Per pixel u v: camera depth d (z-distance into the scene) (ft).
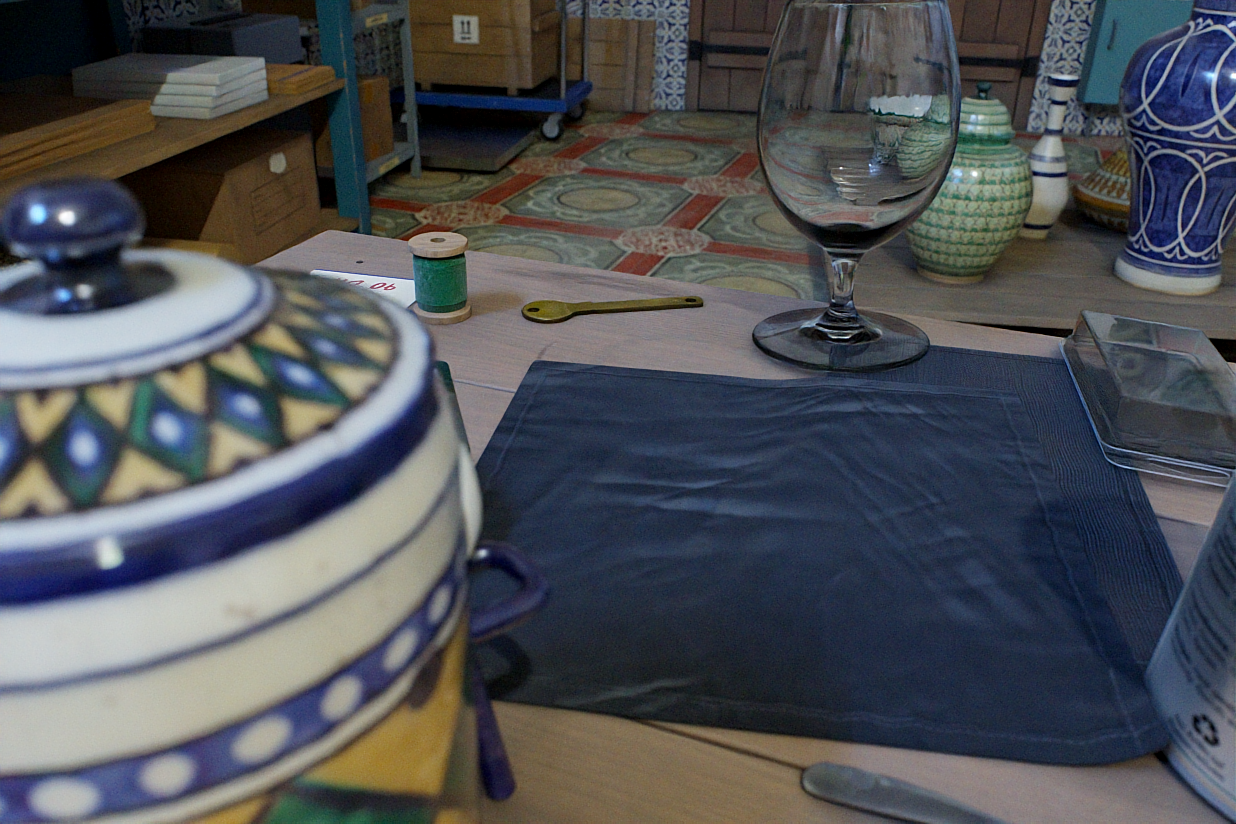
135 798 0.419
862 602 1.024
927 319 1.752
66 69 7.818
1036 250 8.307
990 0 13.762
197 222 6.996
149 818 0.425
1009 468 1.271
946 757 0.867
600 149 12.928
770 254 9.365
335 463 0.430
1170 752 0.851
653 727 0.894
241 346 0.462
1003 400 1.441
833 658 0.963
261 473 0.415
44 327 0.444
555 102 12.925
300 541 0.421
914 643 0.975
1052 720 0.899
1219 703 0.795
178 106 6.458
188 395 0.431
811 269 9.014
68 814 0.413
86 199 0.451
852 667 0.953
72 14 7.819
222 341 0.459
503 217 10.236
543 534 1.143
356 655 0.460
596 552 1.114
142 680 0.395
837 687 0.933
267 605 0.415
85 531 0.378
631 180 11.610
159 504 0.392
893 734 0.884
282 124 9.145
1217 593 0.796
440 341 1.629
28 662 0.378
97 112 5.821
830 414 1.392
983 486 1.232
